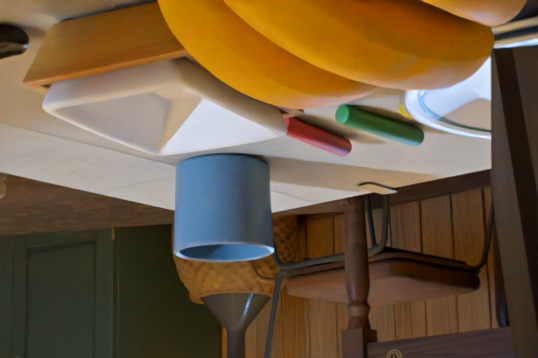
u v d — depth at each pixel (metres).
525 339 0.107
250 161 0.940
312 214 4.190
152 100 0.732
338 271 3.300
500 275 3.565
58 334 4.144
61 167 0.969
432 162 0.976
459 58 0.523
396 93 0.811
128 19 0.652
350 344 3.013
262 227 0.934
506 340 2.771
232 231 0.920
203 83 0.641
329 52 0.475
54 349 4.144
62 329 4.136
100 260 4.074
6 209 2.478
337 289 3.348
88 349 4.043
